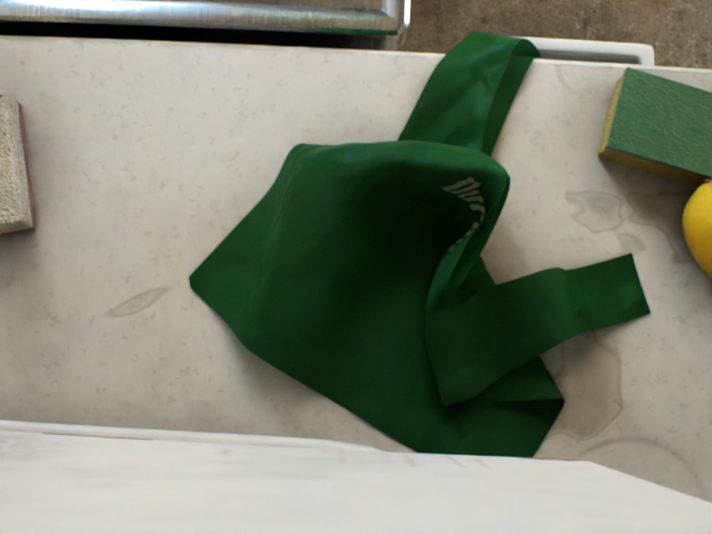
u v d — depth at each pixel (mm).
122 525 201
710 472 697
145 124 723
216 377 703
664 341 708
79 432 615
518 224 716
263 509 237
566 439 700
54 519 203
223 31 737
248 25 728
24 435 426
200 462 350
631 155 693
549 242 715
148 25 731
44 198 717
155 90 726
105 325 707
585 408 702
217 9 729
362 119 724
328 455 411
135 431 617
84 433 615
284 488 284
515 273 713
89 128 723
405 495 281
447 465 388
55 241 713
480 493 294
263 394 702
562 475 364
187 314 708
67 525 196
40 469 296
